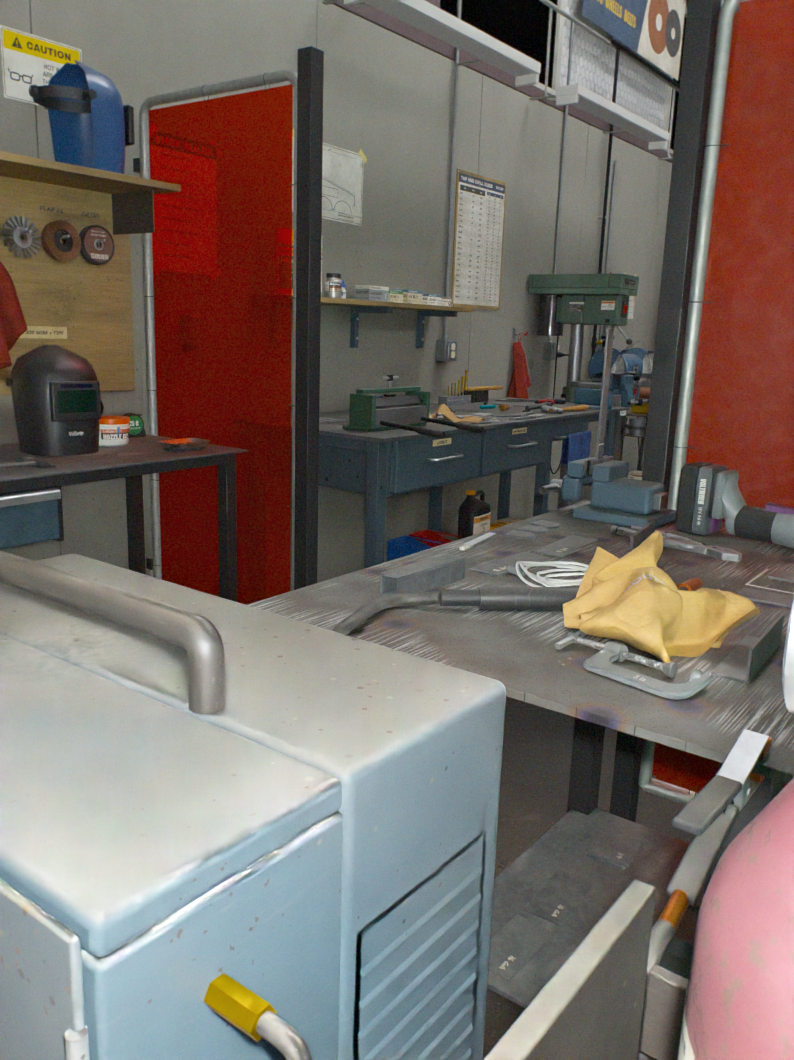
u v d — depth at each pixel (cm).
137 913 35.5
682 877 65.5
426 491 438.8
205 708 52.2
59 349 240.1
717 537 158.1
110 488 290.1
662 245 628.1
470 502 428.7
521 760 263.1
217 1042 40.8
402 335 402.5
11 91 243.1
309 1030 46.6
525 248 477.2
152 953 36.5
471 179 425.1
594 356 518.4
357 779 46.5
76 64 243.3
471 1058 63.7
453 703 55.0
